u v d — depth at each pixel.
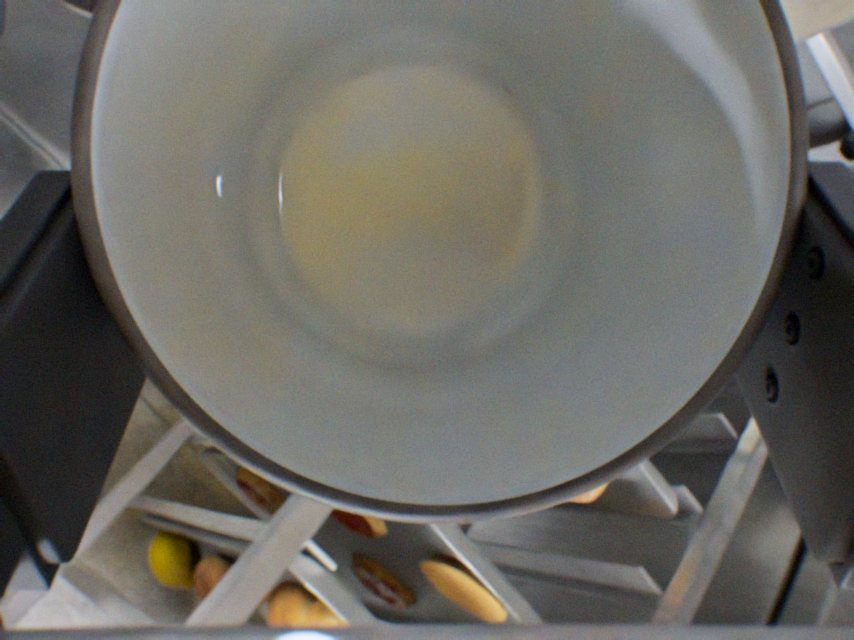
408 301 0.181
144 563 1.058
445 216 0.180
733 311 0.094
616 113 0.143
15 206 0.090
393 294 0.181
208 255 0.135
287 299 0.172
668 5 0.105
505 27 0.155
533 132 0.178
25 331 0.079
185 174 0.126
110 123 0.089
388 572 0.917
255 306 0.150
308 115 0.175
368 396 0.144
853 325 0.079
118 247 0.089
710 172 0.110
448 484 0.097
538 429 0.113
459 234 0.180
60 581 0.999
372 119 0.177
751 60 0.093
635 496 0.903
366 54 0.172
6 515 0.079
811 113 1.321
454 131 0.178
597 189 0.161
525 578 0.956
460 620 0.895
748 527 0.963
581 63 0.145
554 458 0.099
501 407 0.133
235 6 0.116
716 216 0.107
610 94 0.142
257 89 0.153
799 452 0.091
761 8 0.087
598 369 0.122
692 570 0.798
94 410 0.095
